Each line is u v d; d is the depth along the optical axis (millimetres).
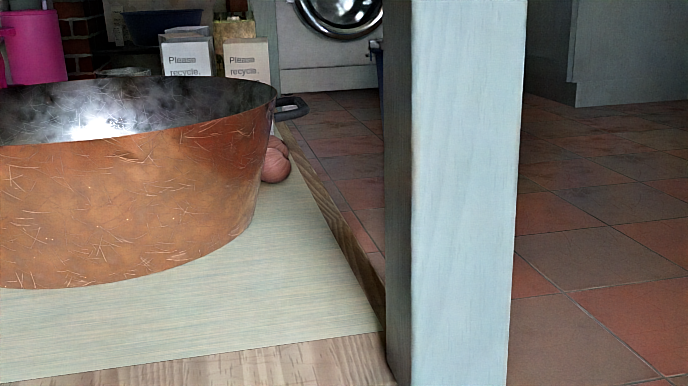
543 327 841
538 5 2370
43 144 465
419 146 322
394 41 335
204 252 590
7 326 482
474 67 315
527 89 2597
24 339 463
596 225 1181
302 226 664
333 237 632
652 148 1697
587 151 1689
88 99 810
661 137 1810
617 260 1032
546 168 1549
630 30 2220
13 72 1010
